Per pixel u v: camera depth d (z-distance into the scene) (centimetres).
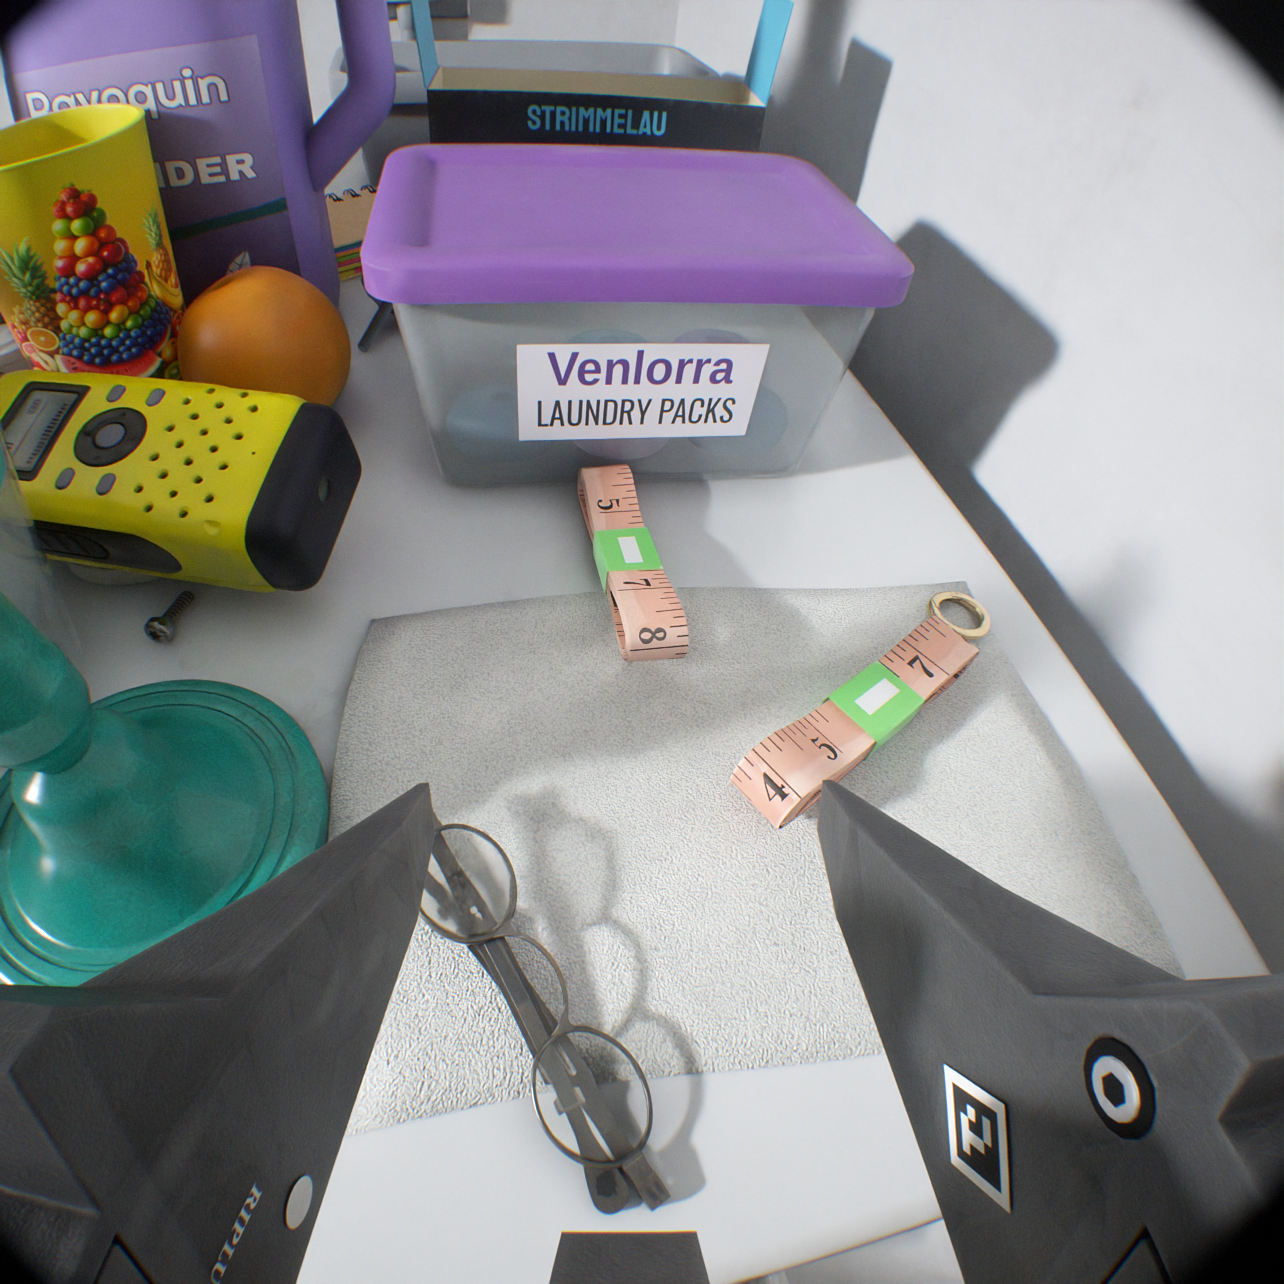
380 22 28.9
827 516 31.2
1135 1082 5.3
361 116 31.4
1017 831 21.9
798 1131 16.5
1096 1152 5.7
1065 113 27.6
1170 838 22.1
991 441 35.8
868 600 28.1
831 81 44.3
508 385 31.4
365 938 9.7
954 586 28.9
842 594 28.2
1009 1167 7.0
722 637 26.3
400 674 23.7
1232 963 19.5
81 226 23.8
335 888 8.9
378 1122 16.0
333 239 41.7
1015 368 33.4
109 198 24.0
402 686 23.3
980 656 26.6
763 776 20.5
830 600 27.9
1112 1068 5.5
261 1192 7.2
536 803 21.6
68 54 24.5
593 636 25.9
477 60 52.8
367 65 29.8
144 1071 5.7
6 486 21.2
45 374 23.2
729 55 58.2
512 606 26.6
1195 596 25.7
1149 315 25.8
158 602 25.6
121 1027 5.5
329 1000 8.8
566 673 24.7
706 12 61.2
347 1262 14.2
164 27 24.7
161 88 26.4
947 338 37.9
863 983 10.5
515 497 30.6
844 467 33.6
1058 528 32.2
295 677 24.0
